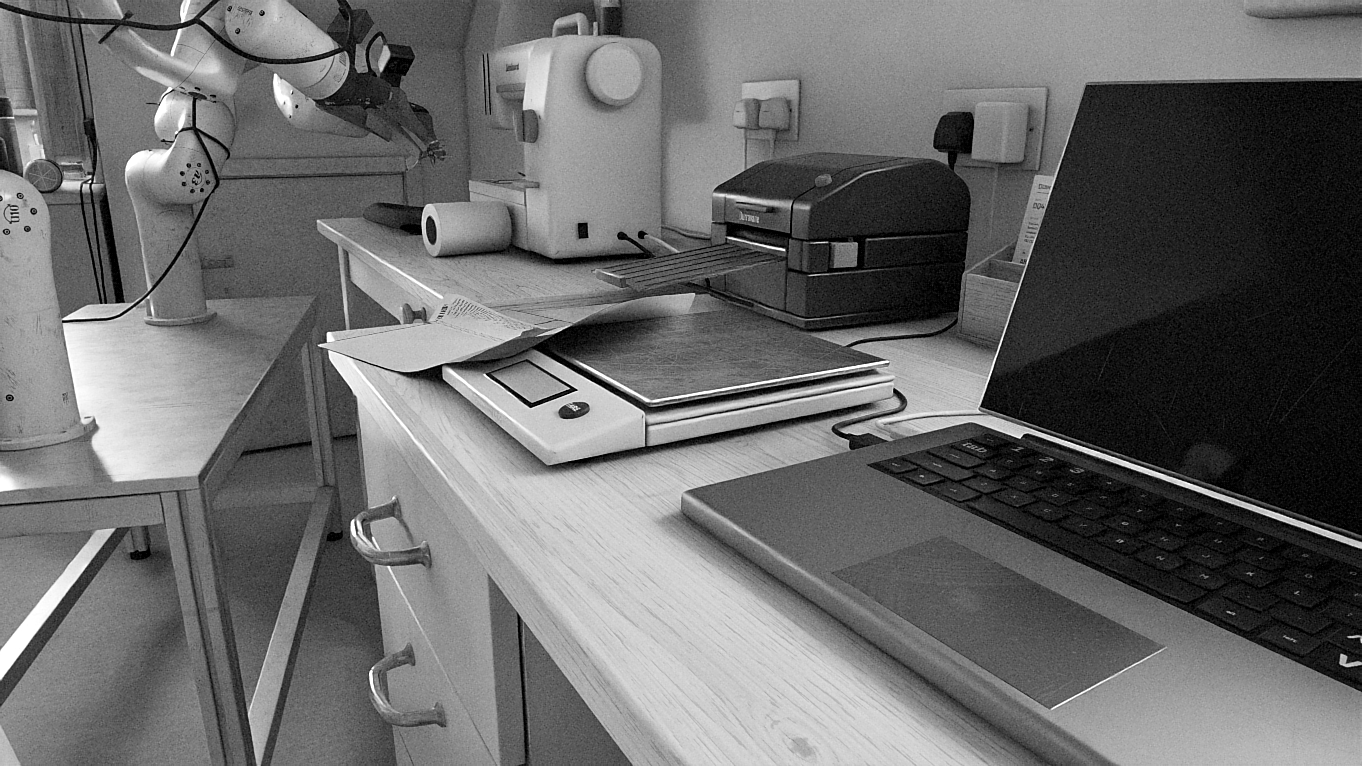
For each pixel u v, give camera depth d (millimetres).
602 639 343
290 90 1414
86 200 2159
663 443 533
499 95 1336
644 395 534
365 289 1544
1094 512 419
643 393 538
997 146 933
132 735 1377
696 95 1515
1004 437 524
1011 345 542
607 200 1161
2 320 975
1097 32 864
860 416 608
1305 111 429
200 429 1080
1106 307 497
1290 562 374
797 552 381
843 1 1170
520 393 576
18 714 1417
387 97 1124
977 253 1035
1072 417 502
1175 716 275
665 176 1646
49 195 2118
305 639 1649
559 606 366
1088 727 270
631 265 880
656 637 345
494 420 571
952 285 882
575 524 441
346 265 1659
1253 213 441
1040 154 937
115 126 2189
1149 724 271
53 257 2161
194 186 1542
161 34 2183
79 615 1710
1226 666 301
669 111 1601
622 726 316
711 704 305
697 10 1476
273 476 2401
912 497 438
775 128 1298
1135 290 485
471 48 2504
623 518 448
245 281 2436
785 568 377
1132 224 492
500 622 537
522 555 408
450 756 701
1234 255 445
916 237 871
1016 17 942
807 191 835
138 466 962
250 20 962
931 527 406
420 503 661
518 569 400
